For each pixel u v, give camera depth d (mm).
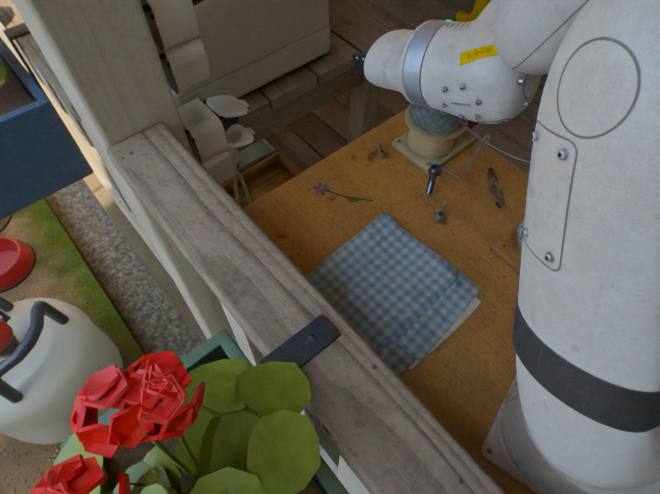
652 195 155
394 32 464
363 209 669
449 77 397
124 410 234
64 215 1696
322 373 365
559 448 252
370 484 324
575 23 169
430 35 413
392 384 360
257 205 674
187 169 484
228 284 409
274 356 369
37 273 1447
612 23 151
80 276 1440
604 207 168
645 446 219
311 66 802
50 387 983
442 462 330
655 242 161
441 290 585
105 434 233
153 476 329
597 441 226
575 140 169
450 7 2244
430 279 593
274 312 394
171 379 244
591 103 160
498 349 552
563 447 248
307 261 621
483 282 602
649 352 185
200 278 786
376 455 333
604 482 246
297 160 1338
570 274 193
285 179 1293
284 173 1305
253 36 682
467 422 507
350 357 372
